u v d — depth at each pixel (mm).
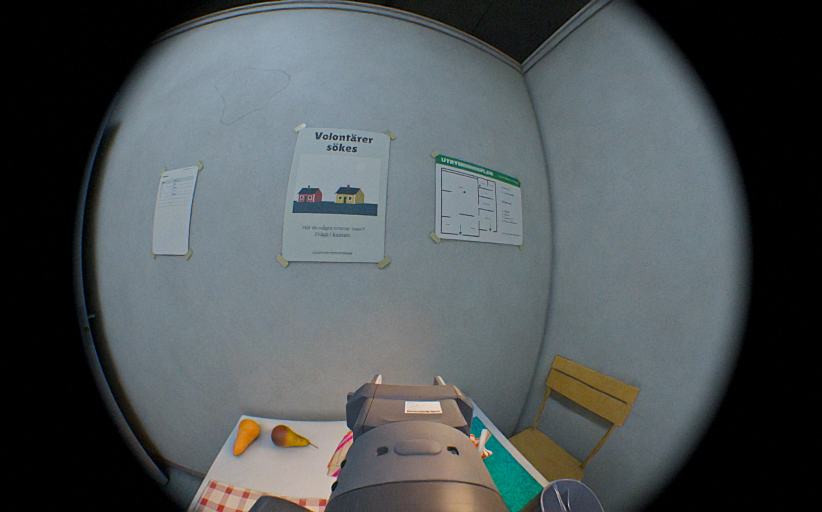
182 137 265
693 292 172
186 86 220
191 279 323
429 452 54
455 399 130
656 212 291
